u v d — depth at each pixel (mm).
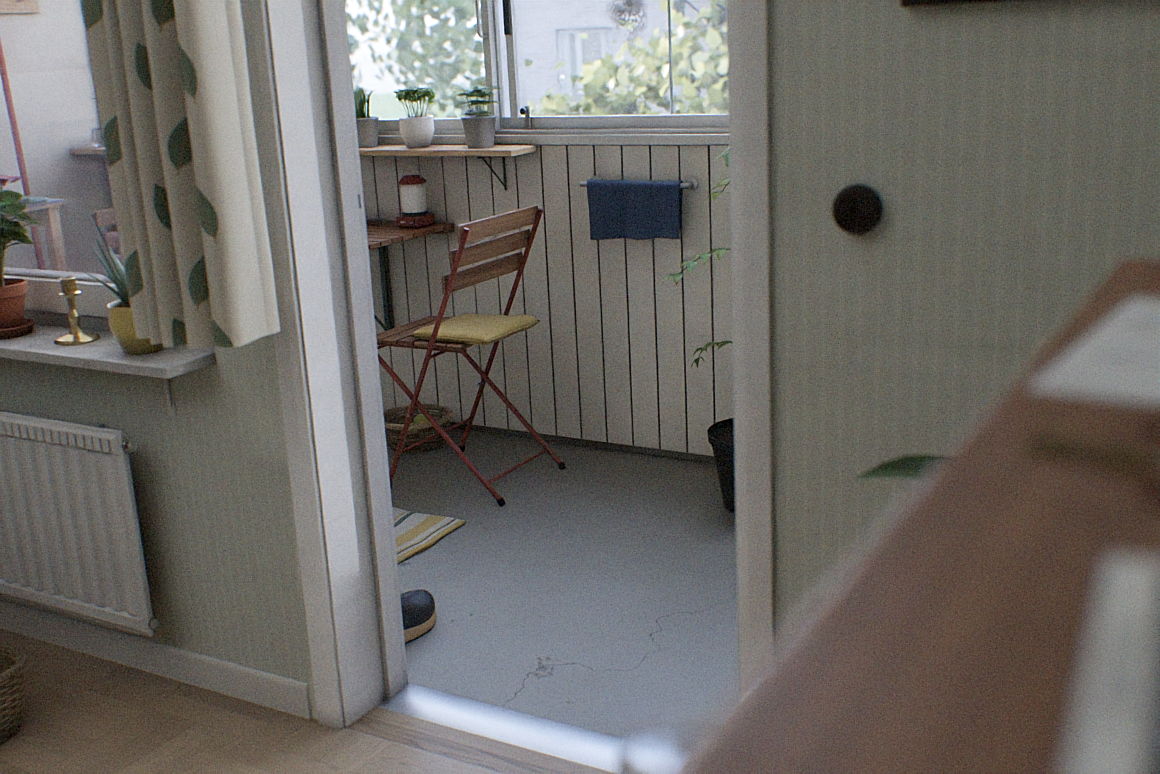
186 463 2572
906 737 296
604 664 2733
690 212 3749
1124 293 738
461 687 2667
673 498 3673
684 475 3857
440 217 4210
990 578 377
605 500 3685
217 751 2471
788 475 1896
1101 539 400
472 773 2353
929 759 287
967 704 309
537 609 3010
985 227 1661
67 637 2923
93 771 2423
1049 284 1639
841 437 1838
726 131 3636
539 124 3996
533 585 3142
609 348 4009
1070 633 341
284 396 2367
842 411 1827
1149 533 403
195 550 2627
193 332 2103
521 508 3656
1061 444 483
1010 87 1602
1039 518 419
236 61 2061
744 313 1852
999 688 316
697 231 3753
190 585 2663
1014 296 1665
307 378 2343
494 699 2612
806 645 342
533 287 4095
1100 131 1562
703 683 2633
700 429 3918
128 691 2721
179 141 2030
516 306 4147
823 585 1914
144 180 2051
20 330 2672
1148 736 289
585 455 4084
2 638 3001
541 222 4017
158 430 2590
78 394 2690
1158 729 292
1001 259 1661
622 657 2759
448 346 3656
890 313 1754
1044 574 378
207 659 2690
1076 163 1585
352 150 2369
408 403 4485
